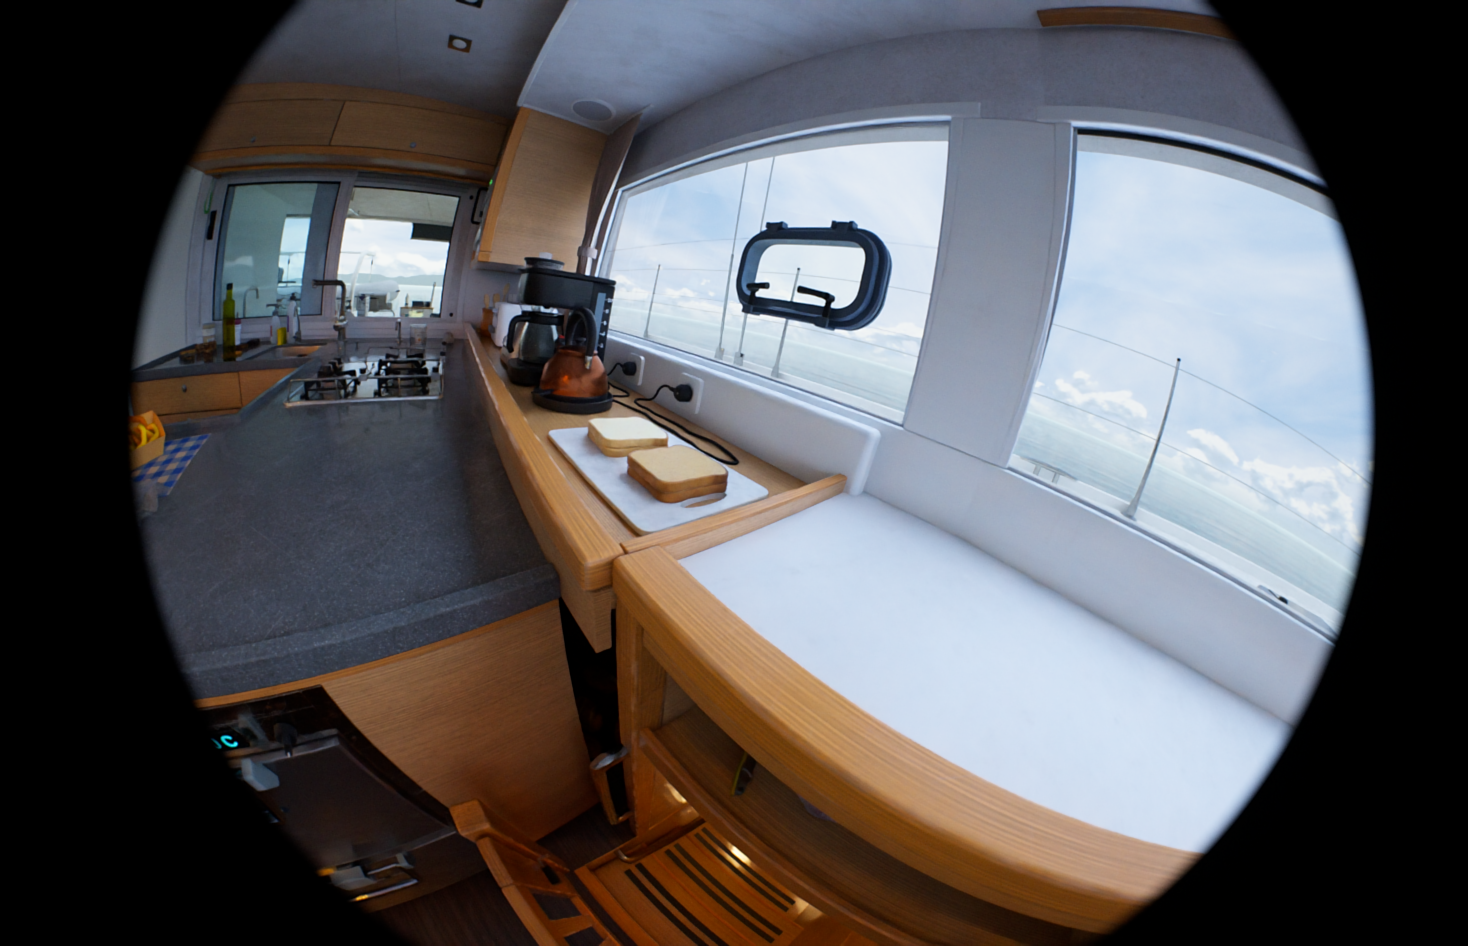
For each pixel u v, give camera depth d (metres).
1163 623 0.189
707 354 2.284
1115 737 0.108
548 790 0.355
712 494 0.442
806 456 0.564
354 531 0.221
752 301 0.649
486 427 0.575
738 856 0.711
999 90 0.306
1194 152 0.124
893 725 0.159
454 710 0.212
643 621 0.210
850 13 0.354
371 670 0.141
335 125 0.392
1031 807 0.073
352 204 1.818
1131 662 0.179
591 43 0.484
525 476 0.320
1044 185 0.308
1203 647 0.133
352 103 0.397
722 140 0.707
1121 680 0.161
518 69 0.627
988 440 0.409
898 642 0.234
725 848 0.740
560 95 0.707
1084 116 0.224
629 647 0.242
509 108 0.857
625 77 0.645
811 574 0.310
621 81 0.664
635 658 0.242
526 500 0.361
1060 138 0.268
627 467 0.434
